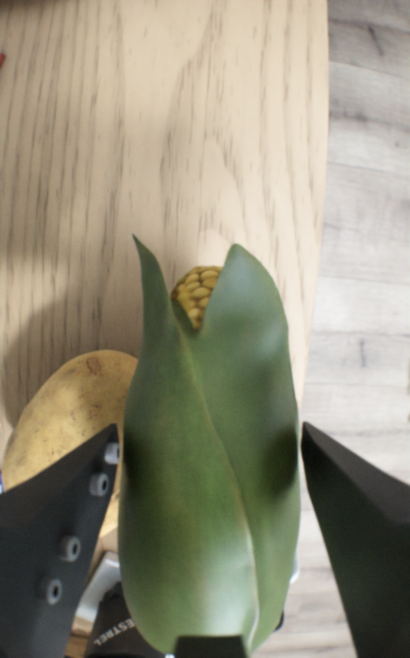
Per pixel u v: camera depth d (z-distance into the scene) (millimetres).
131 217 194
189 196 190
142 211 193
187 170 187
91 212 193
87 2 161
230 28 166
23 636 60
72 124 181
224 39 168
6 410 224
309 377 1165
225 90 175
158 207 192
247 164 185
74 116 180
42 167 187
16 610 59
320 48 166
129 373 169
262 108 177
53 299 205
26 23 164
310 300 202
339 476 90
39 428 160
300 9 160
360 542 78
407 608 56
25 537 66
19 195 191
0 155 186
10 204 193
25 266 201
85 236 197
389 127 965
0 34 166
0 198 192
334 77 935
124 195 191
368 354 1141
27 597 64
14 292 205
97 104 178
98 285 203
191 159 185
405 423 1198
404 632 56
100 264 200
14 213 194
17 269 202
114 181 189
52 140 184
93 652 192
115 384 163
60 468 91
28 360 215
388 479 82
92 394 160
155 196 191
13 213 194
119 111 179
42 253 199
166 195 190
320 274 1086
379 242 1055
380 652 63
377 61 910
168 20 165
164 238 196
